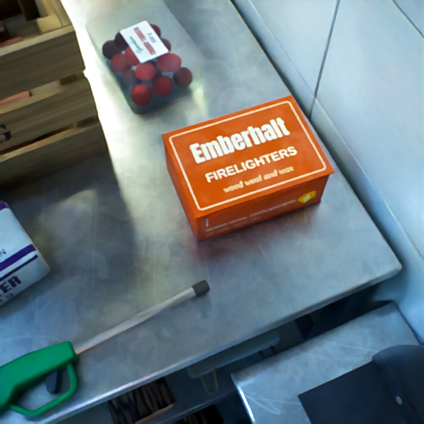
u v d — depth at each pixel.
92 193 0.637
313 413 0.616
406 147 0.535
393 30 0.487
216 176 0.569
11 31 0.746
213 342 0.556
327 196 0.632
